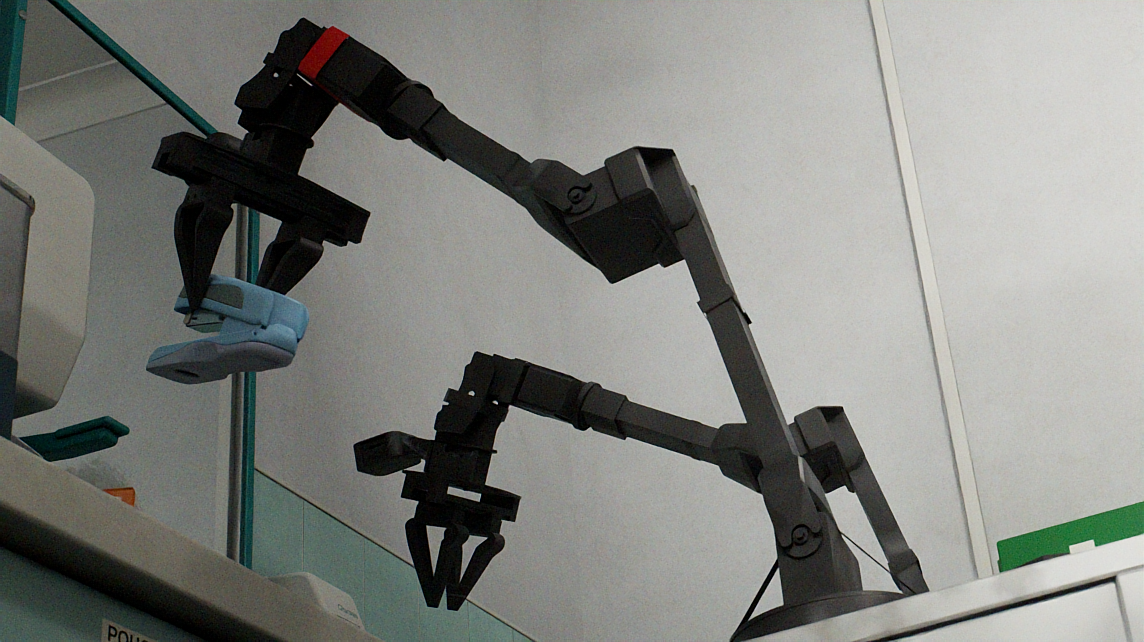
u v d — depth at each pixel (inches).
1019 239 131.71
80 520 37.60
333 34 53.16
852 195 136.16
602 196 49.38
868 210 135.28
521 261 131.36
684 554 125.01
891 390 127.93
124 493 40.88
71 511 37.40
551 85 146.46
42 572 37.34
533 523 120.54
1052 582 34.18
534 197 49.86
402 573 100.20
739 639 43.01
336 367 100.10
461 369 116.11
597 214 49.24
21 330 63.90
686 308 134.25
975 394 126.57
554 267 137.62
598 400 66.39
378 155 112.80
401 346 108.64
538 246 135.54
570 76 146.53
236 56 98.74
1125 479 121.56
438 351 113.49
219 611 41.62
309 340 98.00
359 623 87.17
